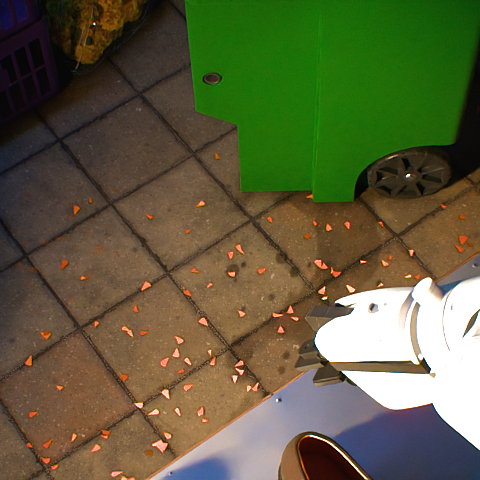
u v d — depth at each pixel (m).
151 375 2.020
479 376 0.662
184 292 2.093
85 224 2.178
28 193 2.220
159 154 2.248
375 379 0.878
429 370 0.807
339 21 1.709
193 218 2.172
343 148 2.012
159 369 2.025
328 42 1.753
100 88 2.336
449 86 1.850
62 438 1.972
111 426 1.978
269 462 1.071
